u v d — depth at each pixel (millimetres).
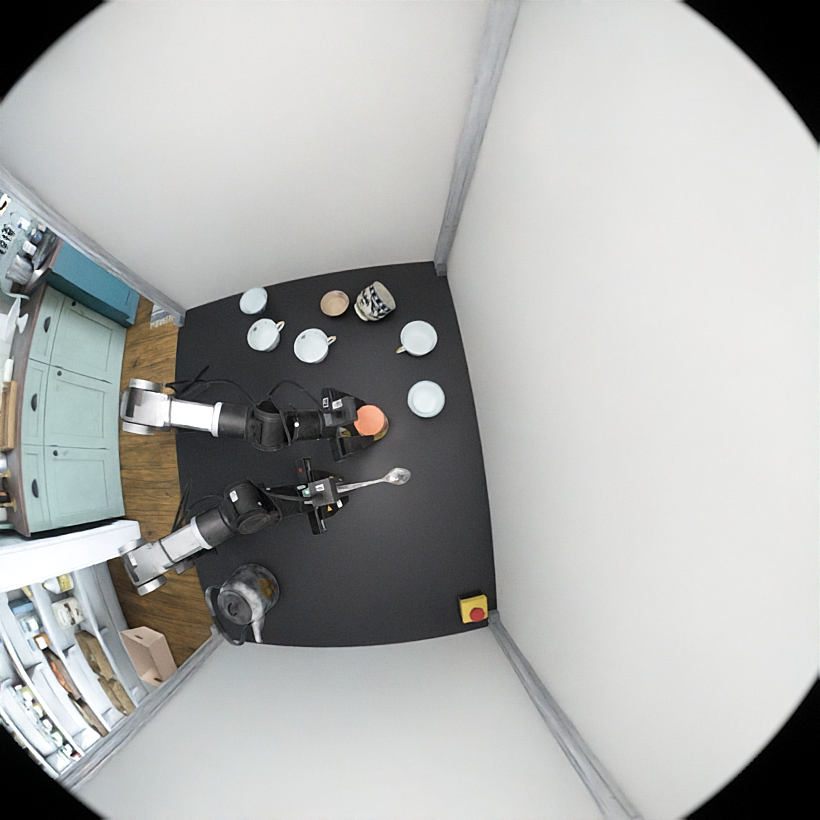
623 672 166
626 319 203
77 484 961
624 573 215
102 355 1263
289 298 773
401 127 339
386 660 570
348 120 311
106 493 1193
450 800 134
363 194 503
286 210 504
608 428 255
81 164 150
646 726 85
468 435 727
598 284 229
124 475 1371
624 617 198
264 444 436
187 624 1243
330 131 329
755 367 78
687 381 144
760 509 70
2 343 528
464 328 723
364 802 139
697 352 130
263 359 748
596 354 259
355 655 599
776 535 50
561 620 334
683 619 116
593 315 251
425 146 386
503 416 558
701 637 87
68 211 215
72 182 167
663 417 175
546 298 334
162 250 481
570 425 330
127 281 493
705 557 114
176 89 141
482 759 214
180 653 1195
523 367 442
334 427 523
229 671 473
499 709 333
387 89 256
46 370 776
